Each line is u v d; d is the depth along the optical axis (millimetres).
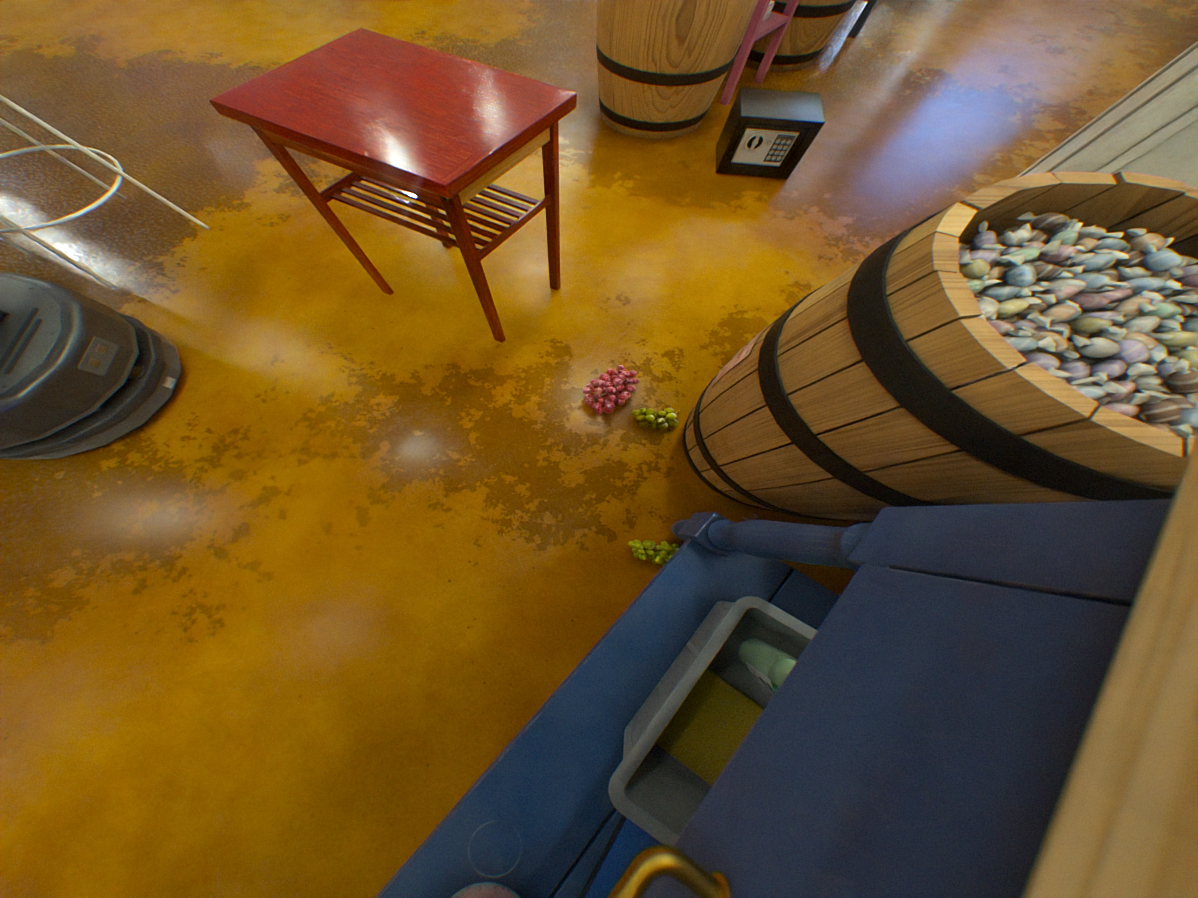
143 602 761
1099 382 301
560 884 478
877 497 428
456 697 710
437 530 828
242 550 803
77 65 1491
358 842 629
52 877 605
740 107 1145
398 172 526
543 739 532
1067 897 77
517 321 1052
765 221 1229
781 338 469
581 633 756
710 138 1395
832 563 338
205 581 778
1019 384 262
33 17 1624
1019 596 155
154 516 826
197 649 731
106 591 767
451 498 856
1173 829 74
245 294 1068
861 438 380
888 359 326
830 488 470
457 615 764
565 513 848
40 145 997
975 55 1669
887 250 360
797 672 212
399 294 1080
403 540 818
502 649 742
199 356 986
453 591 781
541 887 474
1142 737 86
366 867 617
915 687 158
